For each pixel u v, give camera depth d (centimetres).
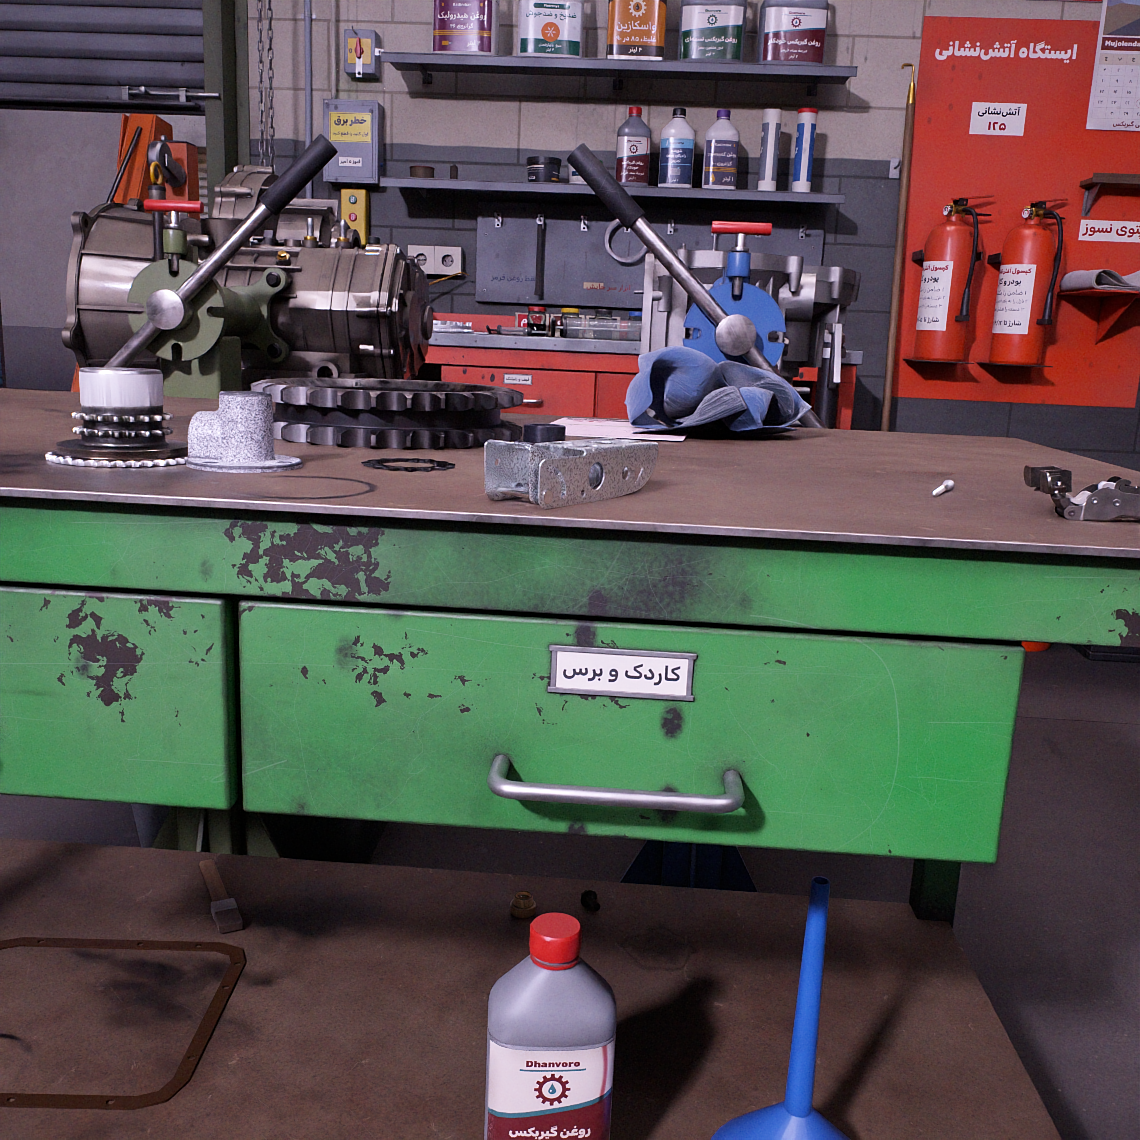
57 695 61.9
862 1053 104.8
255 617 60.1
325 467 71.0
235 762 63.2
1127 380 337.2
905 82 323.8
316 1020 106.1
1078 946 166.5
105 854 136.8
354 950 118.3
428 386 100.7
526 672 59.7
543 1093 81.7
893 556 56.6
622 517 56.7
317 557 58.7
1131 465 343.0
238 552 58.9
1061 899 180.6
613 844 193.1
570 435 100.2
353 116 328.5
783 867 187.4
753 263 150.5
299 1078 97.9
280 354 155.5
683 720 59.7
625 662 59.1
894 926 128.1
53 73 332.0
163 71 329.7
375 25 330.2
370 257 158.6
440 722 60.6
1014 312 320.3
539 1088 81.6
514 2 326.3
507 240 338.1
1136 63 317.8
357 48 323.6
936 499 68.8
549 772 60.9
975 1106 98.2
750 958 120.1
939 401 342.7
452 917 125.7
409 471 70.9
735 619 57.9
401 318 159.8
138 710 61.7
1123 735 260.4
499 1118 82.5
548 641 59.2
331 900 128.3
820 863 189.4
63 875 131.2
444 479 67.9
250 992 110.1
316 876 133.7
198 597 60.3
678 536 57.1
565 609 58.4
